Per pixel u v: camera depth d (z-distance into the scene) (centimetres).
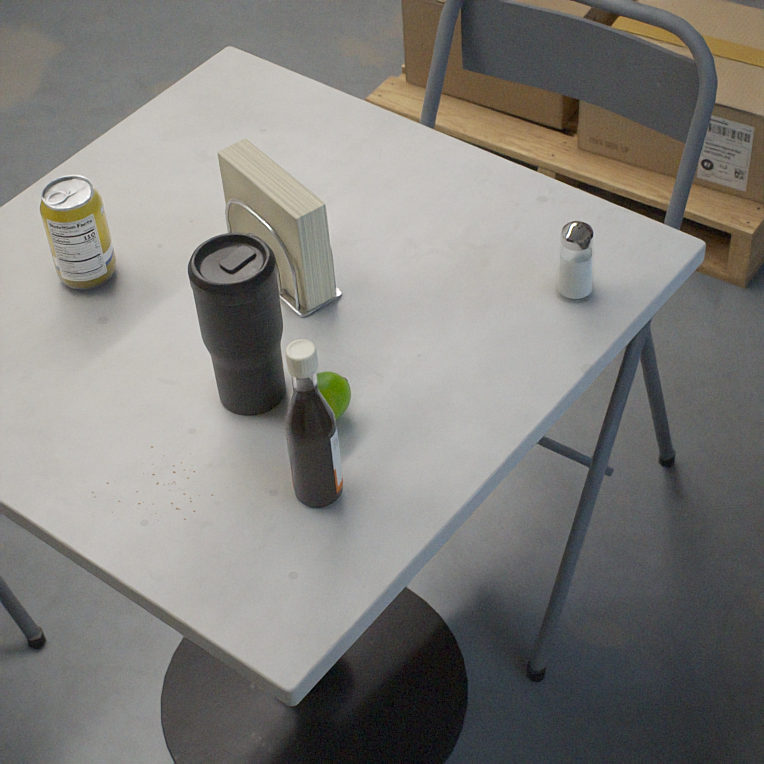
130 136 184.3
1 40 339.0
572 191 171.7
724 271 268.4
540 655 211.7
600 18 279.5
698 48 185.7
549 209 169.7
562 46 200.3
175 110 187.6
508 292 160.6
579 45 198.6
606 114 269.2
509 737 207.5
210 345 144.0
